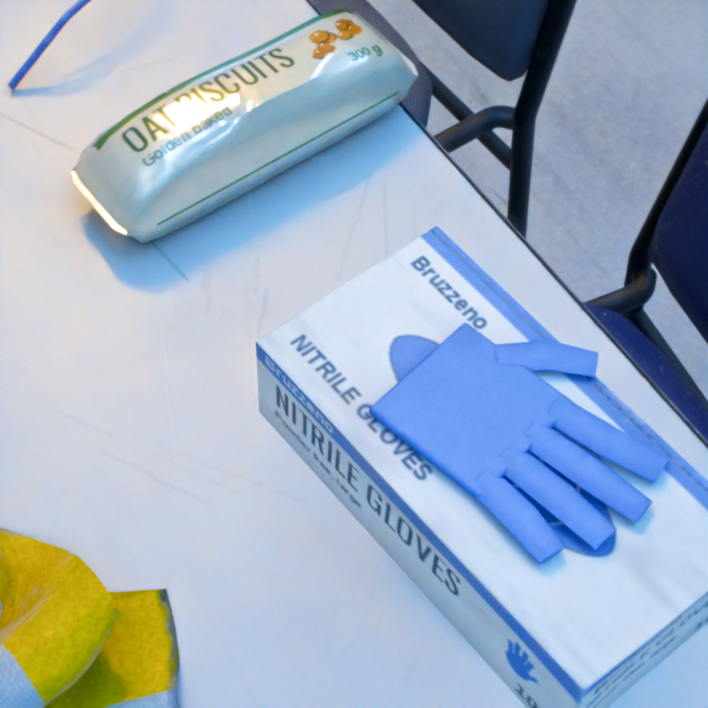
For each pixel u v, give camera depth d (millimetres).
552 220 1799
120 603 714
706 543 669
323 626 714
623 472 690
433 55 1950
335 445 714
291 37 855
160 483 756
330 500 753
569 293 833
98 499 750
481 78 1929
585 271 1757
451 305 740
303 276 832
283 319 815
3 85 908
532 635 643
